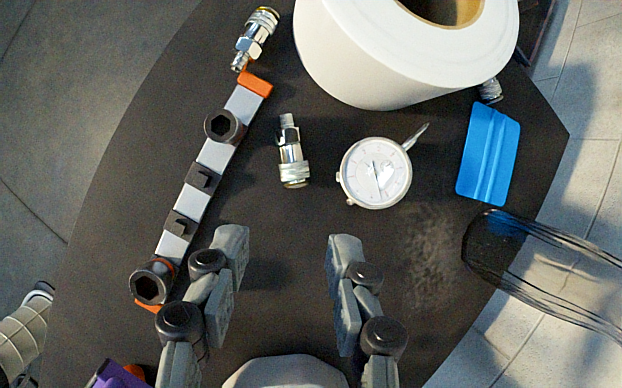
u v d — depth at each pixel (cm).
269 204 24.0
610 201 28.3
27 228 101.4
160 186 22.1
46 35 91.4
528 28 47.8
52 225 104.6
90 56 99.1
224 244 9.5
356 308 7.6
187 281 23.5
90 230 21.3
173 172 22.2
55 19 91.2
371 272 9.0
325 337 26.6
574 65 46.0
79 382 22.4
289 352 26.2
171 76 21.1
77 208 106.8
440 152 26.2
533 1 41.5
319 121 23.8
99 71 101.2
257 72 22.4
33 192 100.5
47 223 103.9
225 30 21.4
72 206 106.1
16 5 82.7
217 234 10.1
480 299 29.8
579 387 19.3
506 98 27.0
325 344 26.8
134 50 103.3
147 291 19.3
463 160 26.3
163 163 22.0
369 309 7.6
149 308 22.1
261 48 20.7
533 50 47.3
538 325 29.7
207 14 20.9
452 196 27.1
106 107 104.3
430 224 27.0
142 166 21.6
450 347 30.1
